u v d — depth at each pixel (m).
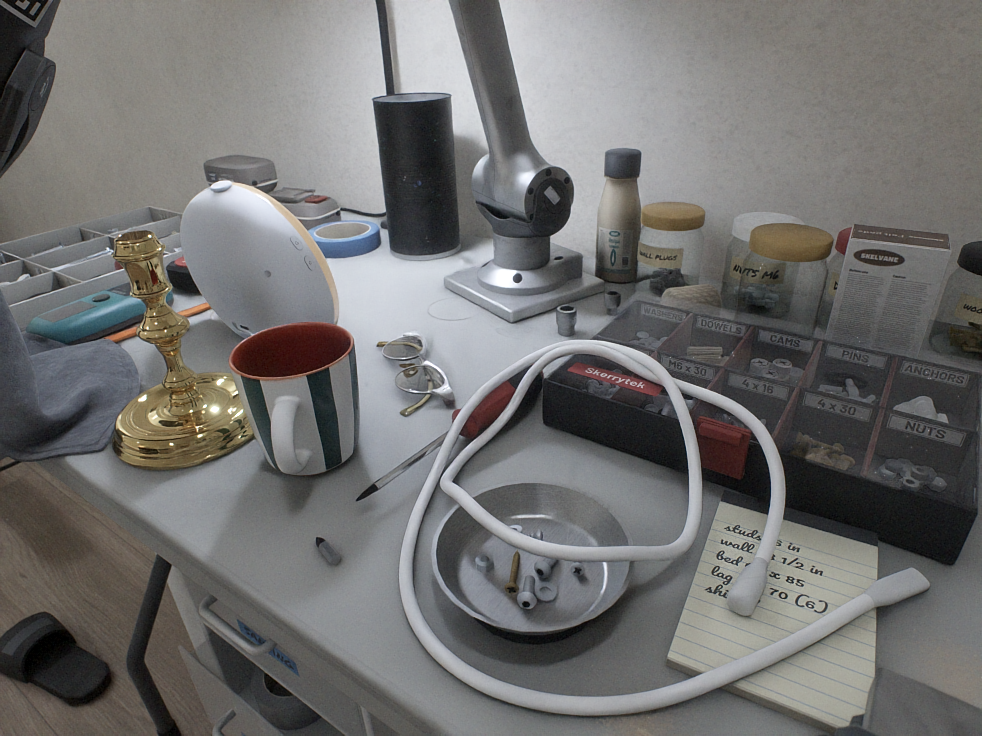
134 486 0.451
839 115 0.629
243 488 0.444
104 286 0.753
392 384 0.563
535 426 0.498
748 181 0.705
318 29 0.971
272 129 1.129
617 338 0.582
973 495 0.351
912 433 0.424
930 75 0.575
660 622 0.335
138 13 1.212
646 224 0.673
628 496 0.422
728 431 0.394
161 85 1.267
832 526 0.382
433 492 0.433
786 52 0.633
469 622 0.339
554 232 0.661
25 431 0.481
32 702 1.097
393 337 0.646
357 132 1.014
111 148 1.487
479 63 0.591
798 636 0.308
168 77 1.242
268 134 1.141
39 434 0.488
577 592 0.338
